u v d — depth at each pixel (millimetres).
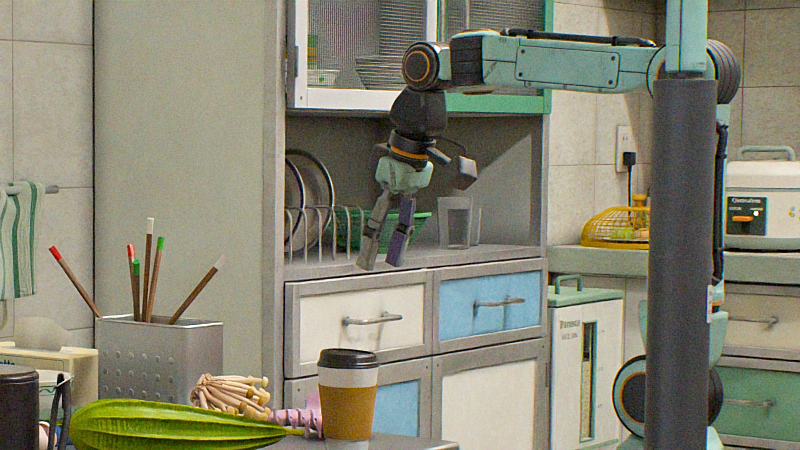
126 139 3126
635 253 4286
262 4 2915
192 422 1834
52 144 3103
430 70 1766
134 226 3127
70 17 3119
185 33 3024
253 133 2944
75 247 3162
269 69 2913
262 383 2039
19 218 2945
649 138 4840
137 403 1823
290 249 3071
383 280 3143
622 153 4703
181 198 3054
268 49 2912
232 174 2978
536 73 1692
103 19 3143
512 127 3629
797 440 4088
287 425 2020
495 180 3662
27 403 1531
